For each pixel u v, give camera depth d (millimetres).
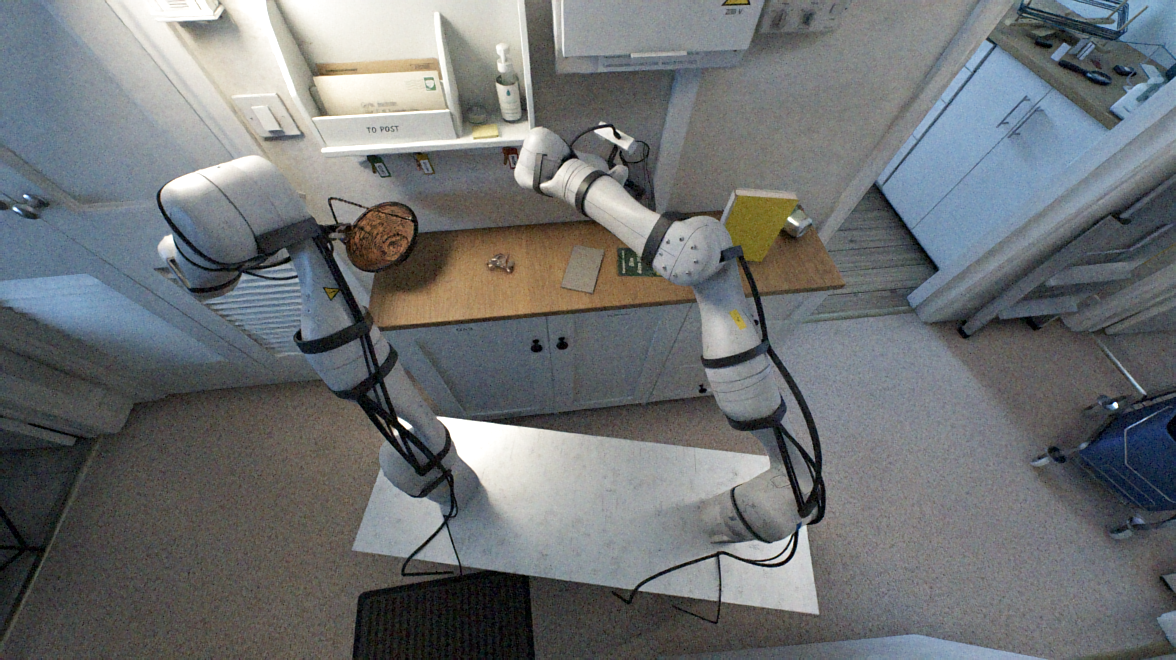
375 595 1396
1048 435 1733
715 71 842
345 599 1393
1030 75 1664
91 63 706
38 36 664
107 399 1634
